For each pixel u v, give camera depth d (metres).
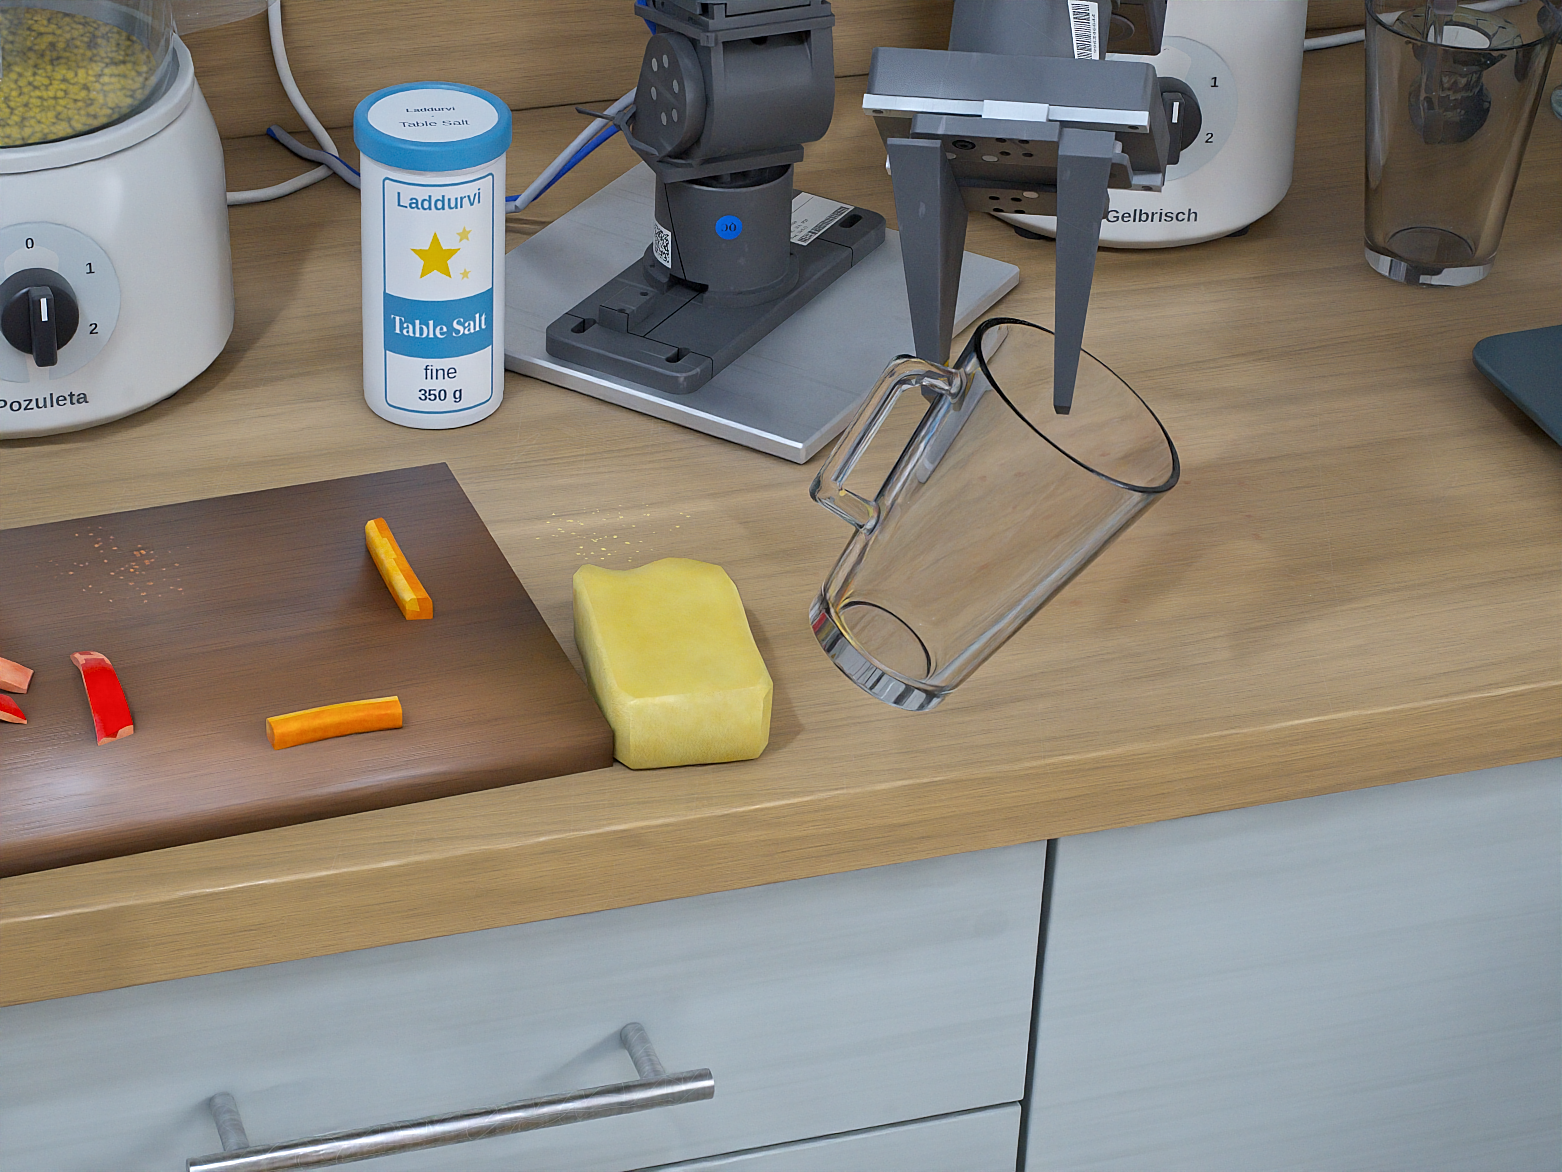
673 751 1.500
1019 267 1.870
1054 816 1.536
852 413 1.730
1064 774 1.527
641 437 1.719
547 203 1.906
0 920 1.409
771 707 1.544
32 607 1.554
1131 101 1.388
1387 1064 1.692
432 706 1.506
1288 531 1.674
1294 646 1.597
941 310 1.427
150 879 1.433
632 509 1.667
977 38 1.413
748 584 1.620
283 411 1.725
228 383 1.744
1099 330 1.820
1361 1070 1.689
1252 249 1.895
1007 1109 1.636
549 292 1.806
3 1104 1.474
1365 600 1.630
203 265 1.707
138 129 1.656
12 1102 1.475
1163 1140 1.673
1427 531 1.679
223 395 1.735
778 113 1.719
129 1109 1.493
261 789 1.456
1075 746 1.530
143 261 1.670
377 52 1.951
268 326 1.790
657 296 1.786
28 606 1.554
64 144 1.636
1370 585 1.640
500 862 1.464
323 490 1.639
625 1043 1.544
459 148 1.646
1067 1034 1.625
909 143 1.398
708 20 1.692
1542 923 1.678
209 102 1.937
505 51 1.973
